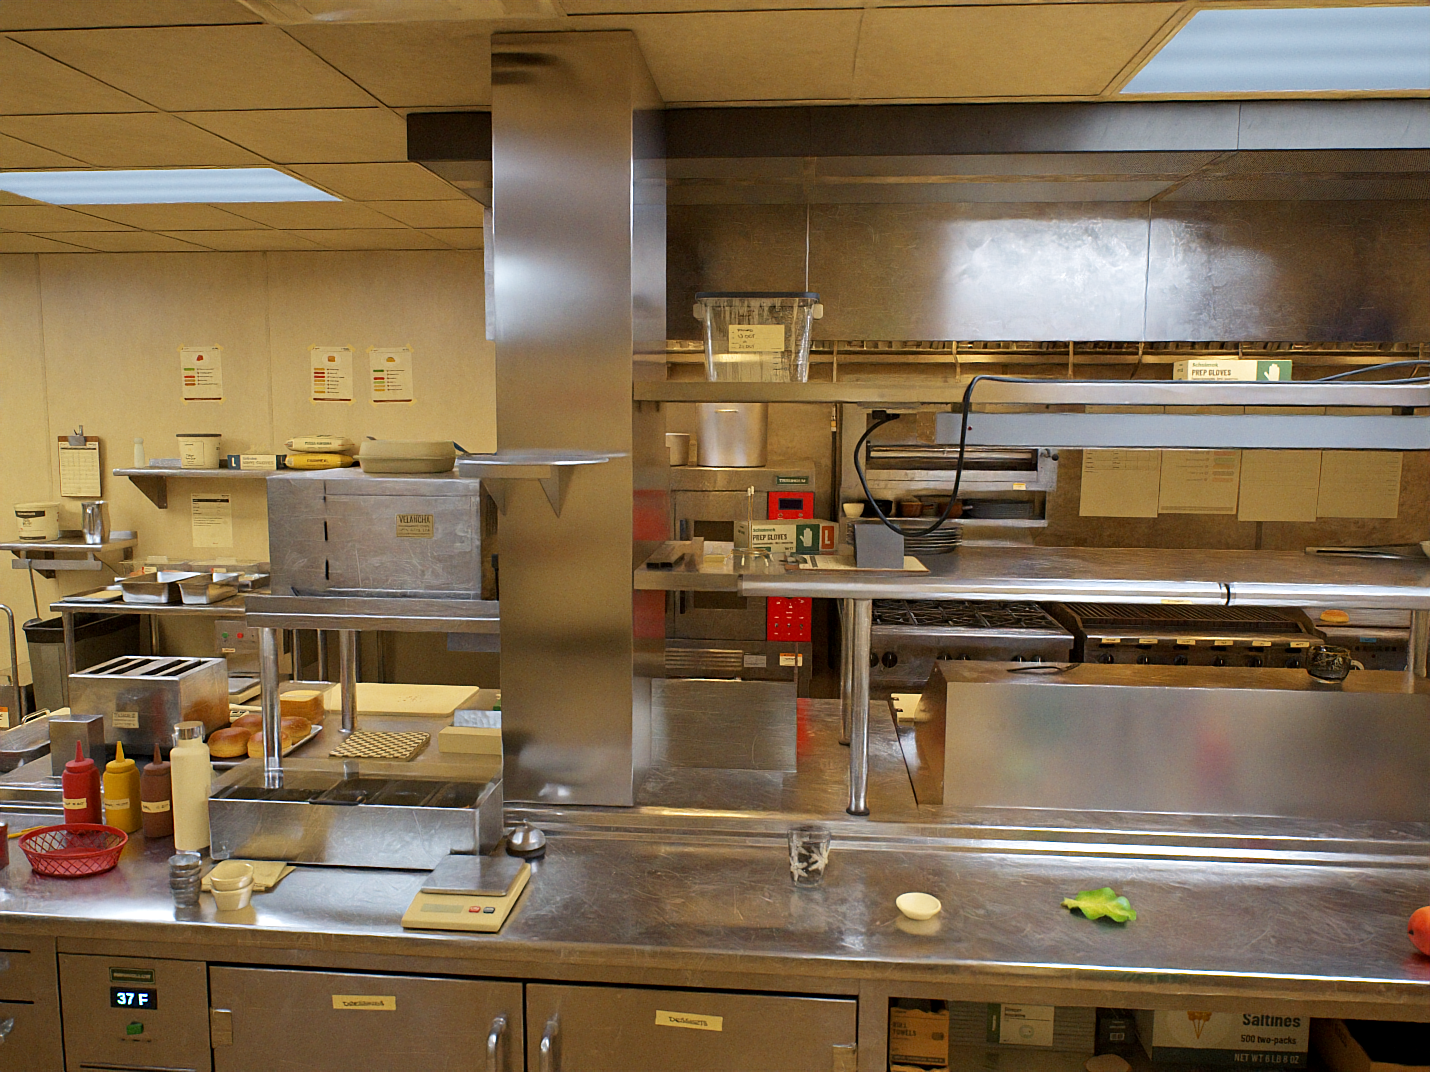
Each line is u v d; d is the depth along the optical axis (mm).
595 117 2231
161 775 2319
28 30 2230
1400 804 2337
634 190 2270
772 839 2311
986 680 2406
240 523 5520
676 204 3461
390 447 2635
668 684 2642
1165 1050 2104
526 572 2352
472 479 2447
